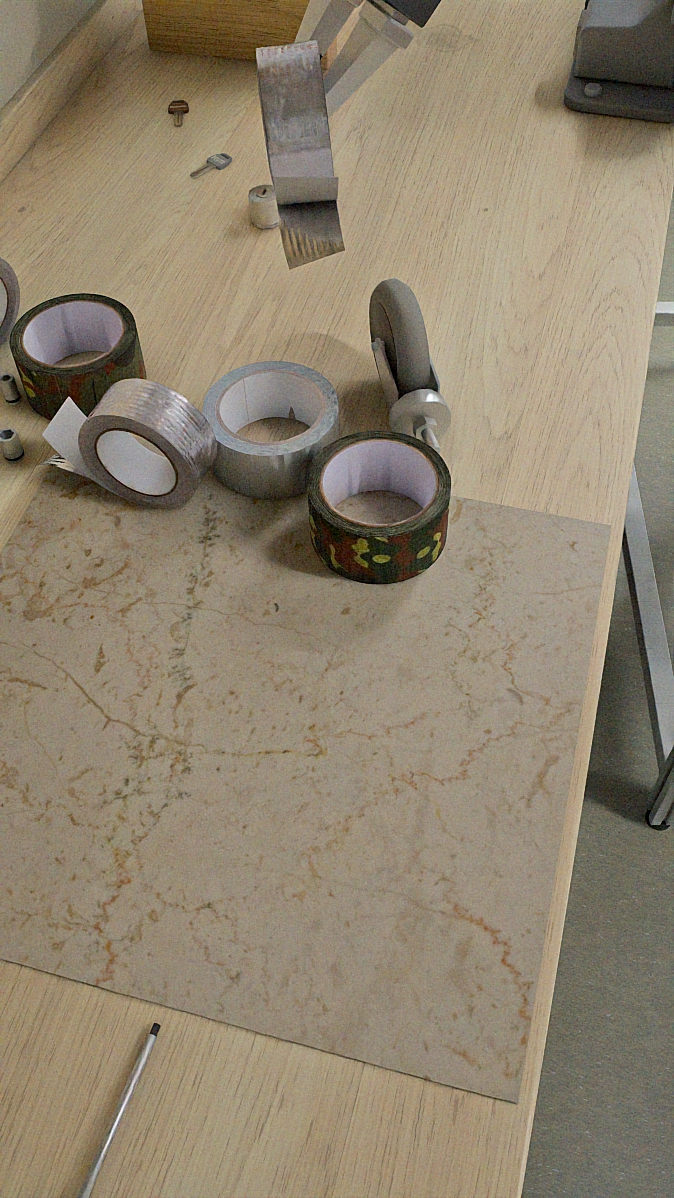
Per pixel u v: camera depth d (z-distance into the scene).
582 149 1.104
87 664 0.734
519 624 0.746
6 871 0.646
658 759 1.561
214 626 0.751
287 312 0.955
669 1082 1.401
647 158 1.092
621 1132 1.367
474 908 0.626
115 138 1.134
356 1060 0.579
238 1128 0.559
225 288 0.977
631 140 1.112
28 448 0.860
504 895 0.631
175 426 0.752
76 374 0.833
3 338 0.933
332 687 0.719
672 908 1.542
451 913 0.625
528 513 0.807
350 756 0.688
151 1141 0.556
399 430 0.832
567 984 1.481
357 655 0.734
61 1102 0.568
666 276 2.406
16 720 0.708
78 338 0.916
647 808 1.636
